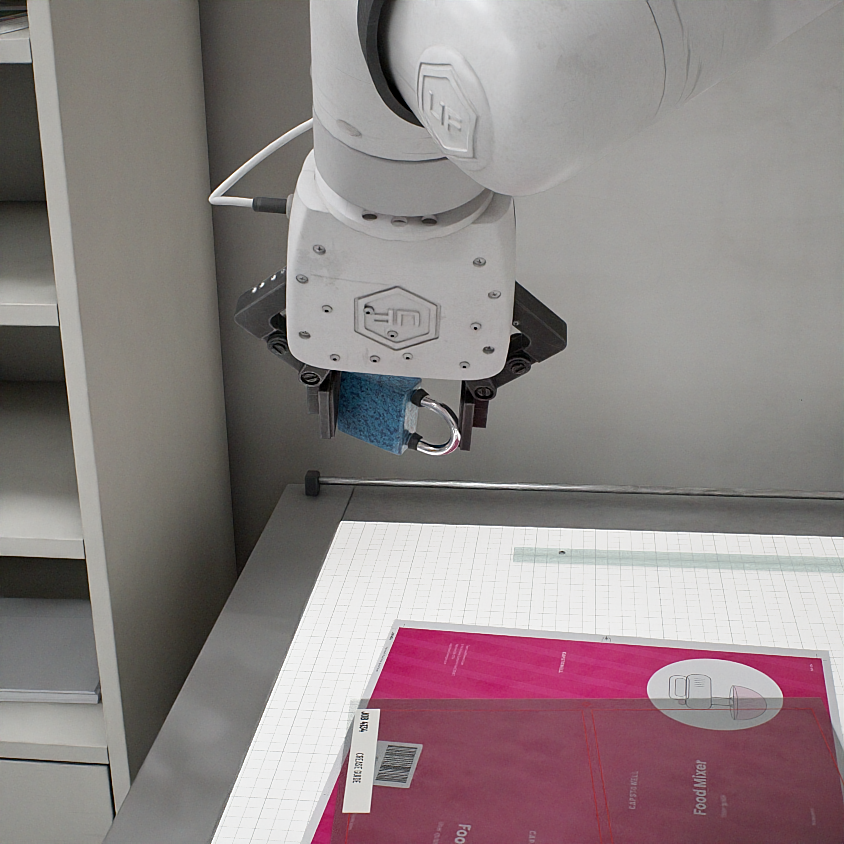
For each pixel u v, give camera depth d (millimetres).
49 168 918
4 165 1282
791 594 1085
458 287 591
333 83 512
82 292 955
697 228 1252
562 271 1280
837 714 922
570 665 988
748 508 1238
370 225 556
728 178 1234
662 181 1241
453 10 424
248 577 1125
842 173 1221
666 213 1251
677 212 1249
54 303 953
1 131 1271
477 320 607
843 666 982
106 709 1063
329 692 961
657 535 1189
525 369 658
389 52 460
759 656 995
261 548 1175
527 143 422
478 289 593
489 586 1106
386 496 1274
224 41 1240
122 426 1047
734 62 473
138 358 1081
